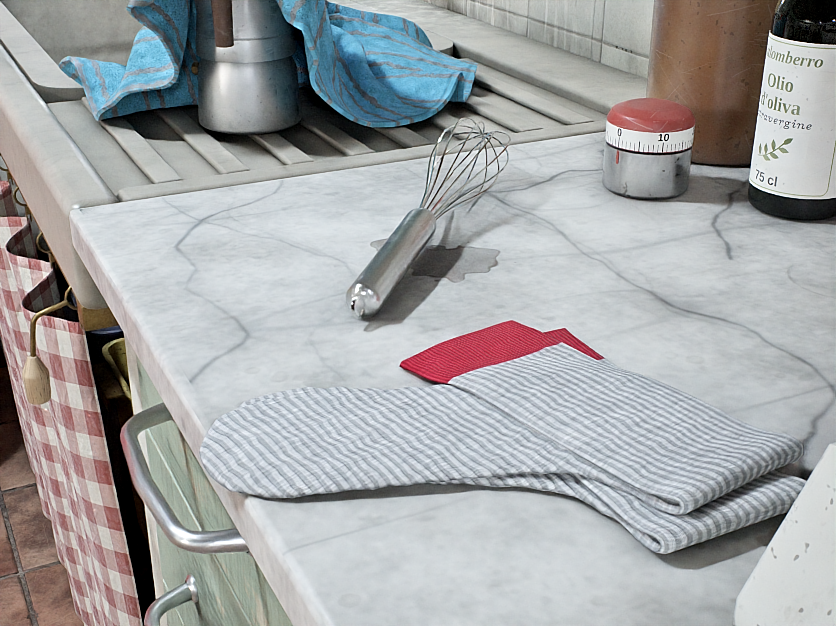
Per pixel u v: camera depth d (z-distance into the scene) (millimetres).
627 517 437
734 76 829
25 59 1198
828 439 502
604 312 623
